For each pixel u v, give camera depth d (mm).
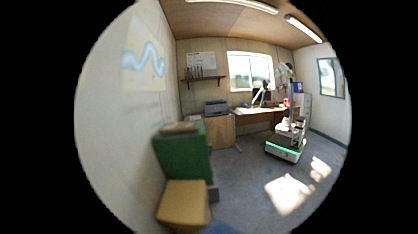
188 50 1869
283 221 420
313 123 1891
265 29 1341
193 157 754
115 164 270
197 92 2120
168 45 1253
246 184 1093
